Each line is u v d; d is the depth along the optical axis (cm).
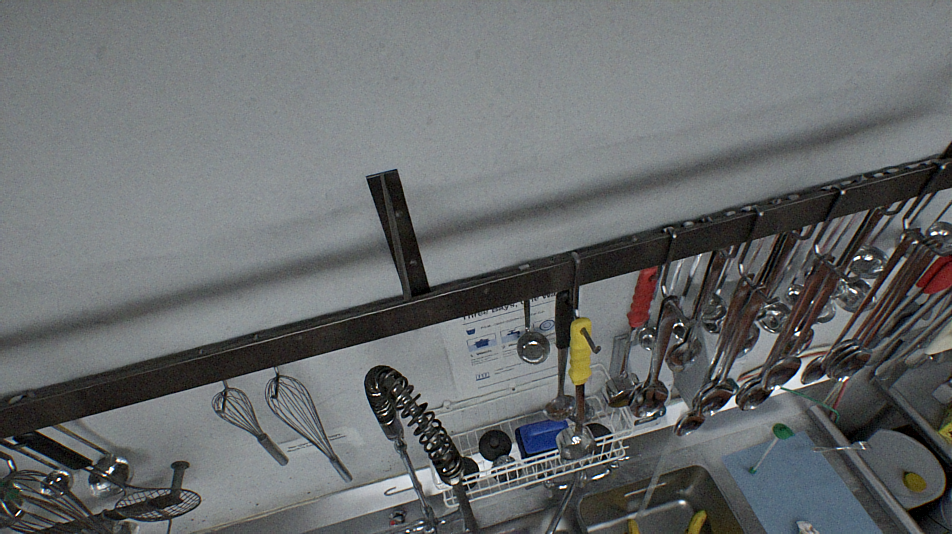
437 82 68.9
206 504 135.6
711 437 170.7
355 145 72.6
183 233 76.0
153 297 83.1
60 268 75.3
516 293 60.4
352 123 70.1
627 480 166.0
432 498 151.2
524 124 76.7
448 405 126.1
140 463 115.1
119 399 57.0
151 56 58.7
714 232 61.1
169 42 58.1
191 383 58.0
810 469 161.2
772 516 153.4
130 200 70.4
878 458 209.4
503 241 92.9
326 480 142.1
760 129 88.6
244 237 79.1
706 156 90.0
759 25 74.3
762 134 89.5
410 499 148.8
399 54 65.1
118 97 60.9
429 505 139.7
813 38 78.1
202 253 79.3
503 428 145.3
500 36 66.5
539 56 69.7
